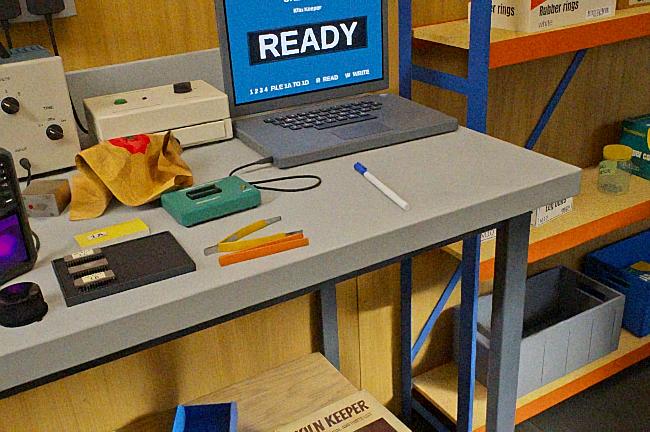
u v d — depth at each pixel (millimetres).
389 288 1609
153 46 1147
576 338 1662
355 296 1564
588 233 1508
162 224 785
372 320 1616
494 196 803
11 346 580
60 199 828
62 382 1273
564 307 1892
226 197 789
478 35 1183
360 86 1149
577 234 1490
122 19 1108
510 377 1007
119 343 622
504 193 810
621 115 1817
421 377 1731
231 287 662
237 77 1049
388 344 1671
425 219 760
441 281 1689
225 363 1445
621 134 1736
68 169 969
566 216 1538
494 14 1316
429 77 1334
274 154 921
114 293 648
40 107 908
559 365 1665
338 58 1112
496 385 1005
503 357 982
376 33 1126
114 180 811
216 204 778
